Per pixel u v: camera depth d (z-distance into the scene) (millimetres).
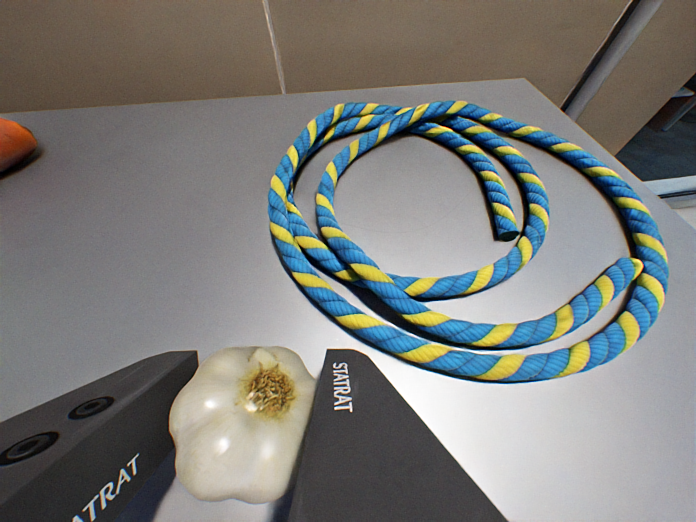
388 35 281
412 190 182
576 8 290
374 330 116
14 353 119
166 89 287
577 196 181
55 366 116
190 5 237
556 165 199
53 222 161
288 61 285
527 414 109
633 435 106
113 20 236
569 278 145
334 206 172
